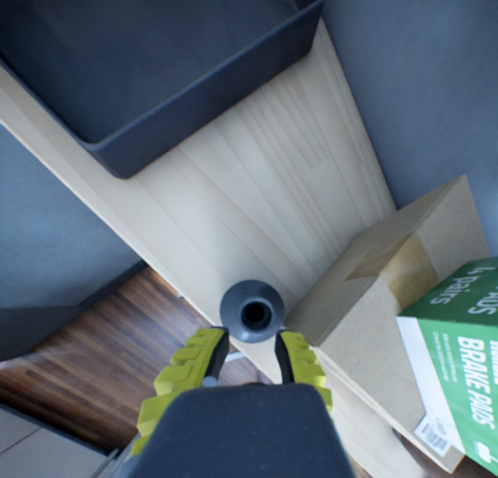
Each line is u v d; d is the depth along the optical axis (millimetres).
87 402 878
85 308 803
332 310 128
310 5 142
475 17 122
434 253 127
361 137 212
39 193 360
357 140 211
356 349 119
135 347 905
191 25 142
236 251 188
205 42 146
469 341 88
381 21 153
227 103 155
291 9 162
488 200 178
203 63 148
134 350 906
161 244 165
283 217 198
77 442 879
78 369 843
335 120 198
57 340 799
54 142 132
